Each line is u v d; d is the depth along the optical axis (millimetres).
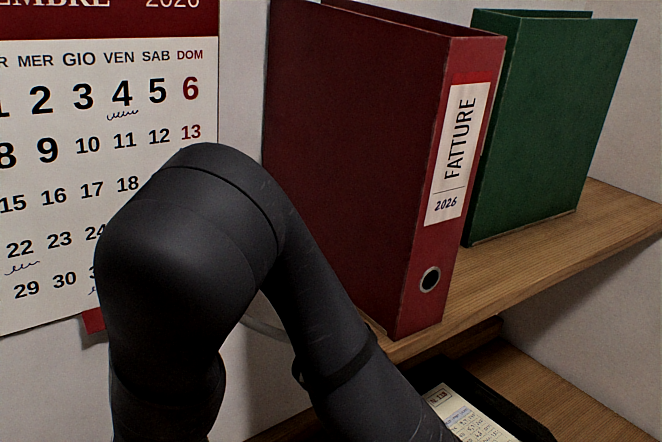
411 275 581
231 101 704
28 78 547
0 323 631
